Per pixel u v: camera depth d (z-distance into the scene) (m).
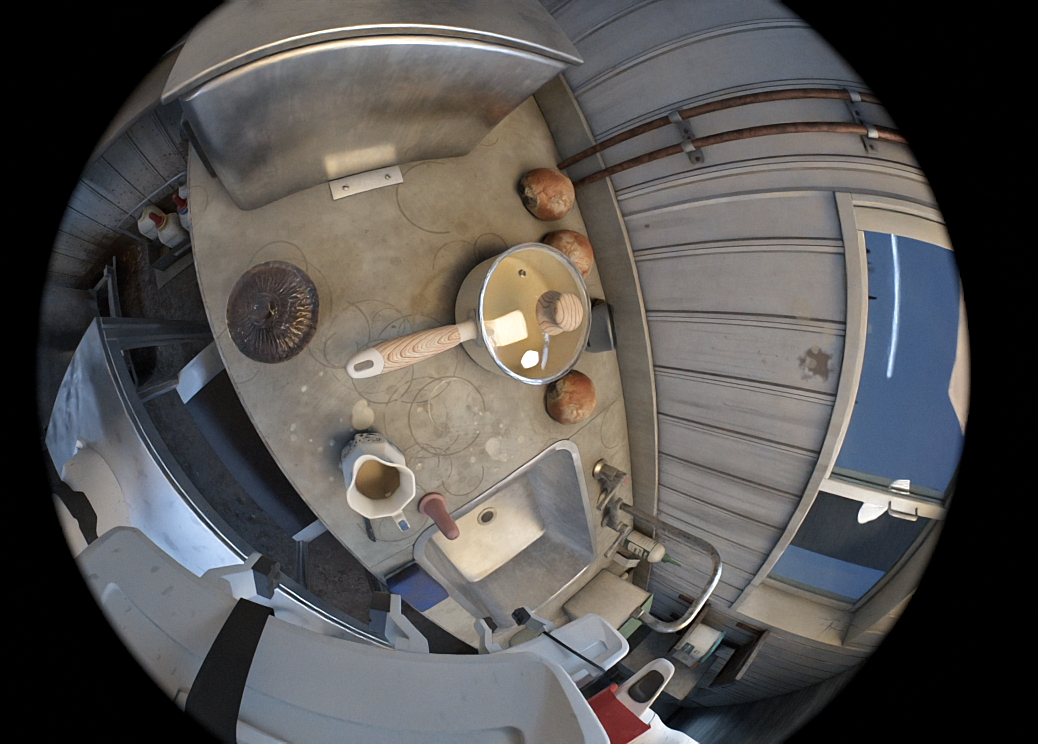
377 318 0.338
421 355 0.282
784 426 0.331
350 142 0.204
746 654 0.338
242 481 0.690
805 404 0.285
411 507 0.394
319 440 0.314
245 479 0.698
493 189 0.393
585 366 0.551
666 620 0.899
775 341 0.310
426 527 0.411
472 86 0.177
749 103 0.136
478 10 0.090
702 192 0.306
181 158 0.294
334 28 0.052
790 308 0.268
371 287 0.327
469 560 0.720
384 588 0.633
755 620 0.419
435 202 0.351
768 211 0.233
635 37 0.184
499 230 0.411
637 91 0.269
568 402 0.474
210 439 0.616
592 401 0.481
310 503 0.310
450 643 1.614
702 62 0.149
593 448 0.604
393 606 0.096
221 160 0.106
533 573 0.731
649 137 0.316
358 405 0.339
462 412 0.421
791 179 0.173
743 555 0.464
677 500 0.632
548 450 0.525
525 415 0.486
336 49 0.071
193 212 0.165
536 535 0.852
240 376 0.248
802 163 0.141
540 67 0.159
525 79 0.179
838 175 0.100
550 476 0.684
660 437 0.613
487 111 0.235
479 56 0.131
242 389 0.251
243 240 0.223
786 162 0.163
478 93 0.193
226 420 0.654
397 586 0.356
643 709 0.081
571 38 0.253
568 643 0.188
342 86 0.114
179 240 0.486
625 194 0.415
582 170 0.436
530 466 0.506
